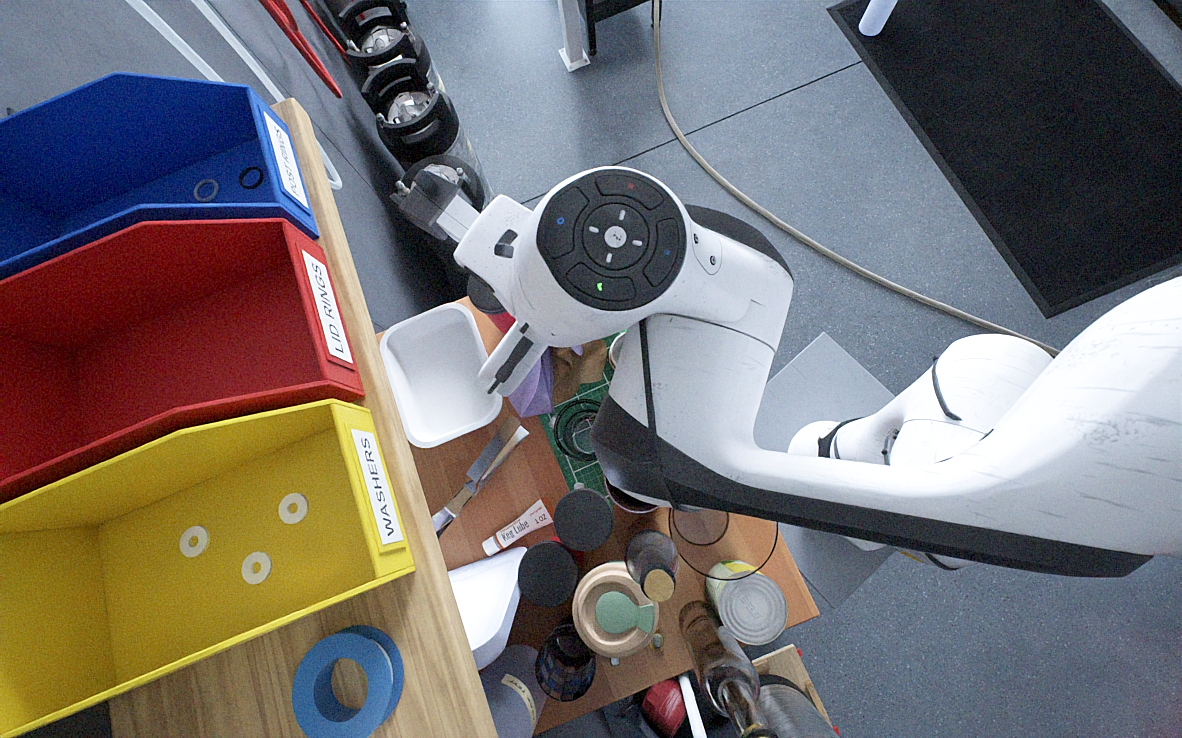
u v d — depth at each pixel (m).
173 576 0.284
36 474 0.233
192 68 0.643
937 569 1.400
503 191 1.833
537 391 0.675
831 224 1.677
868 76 1.798
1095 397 0.178
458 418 0.705
